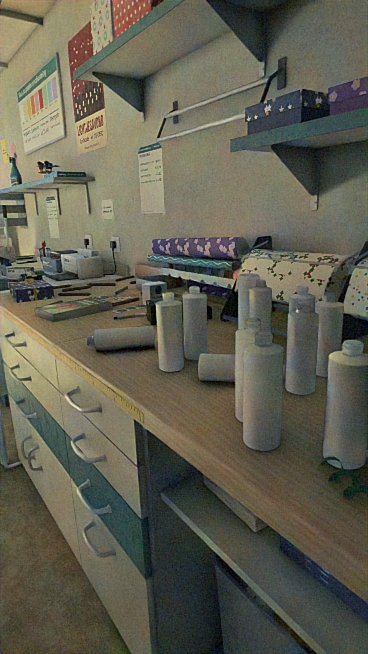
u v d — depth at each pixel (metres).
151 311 1.180
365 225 1.090
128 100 1.788
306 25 1.121
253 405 0.542
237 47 1.331
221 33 1.352
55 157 2.800
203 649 1.052
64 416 1.180
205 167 1.567
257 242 1.228
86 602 1.336
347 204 1.120
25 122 3.122
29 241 3.688
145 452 0.821
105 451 0.951
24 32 2.728
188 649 1.016
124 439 0.844
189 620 0.995
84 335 1.117
